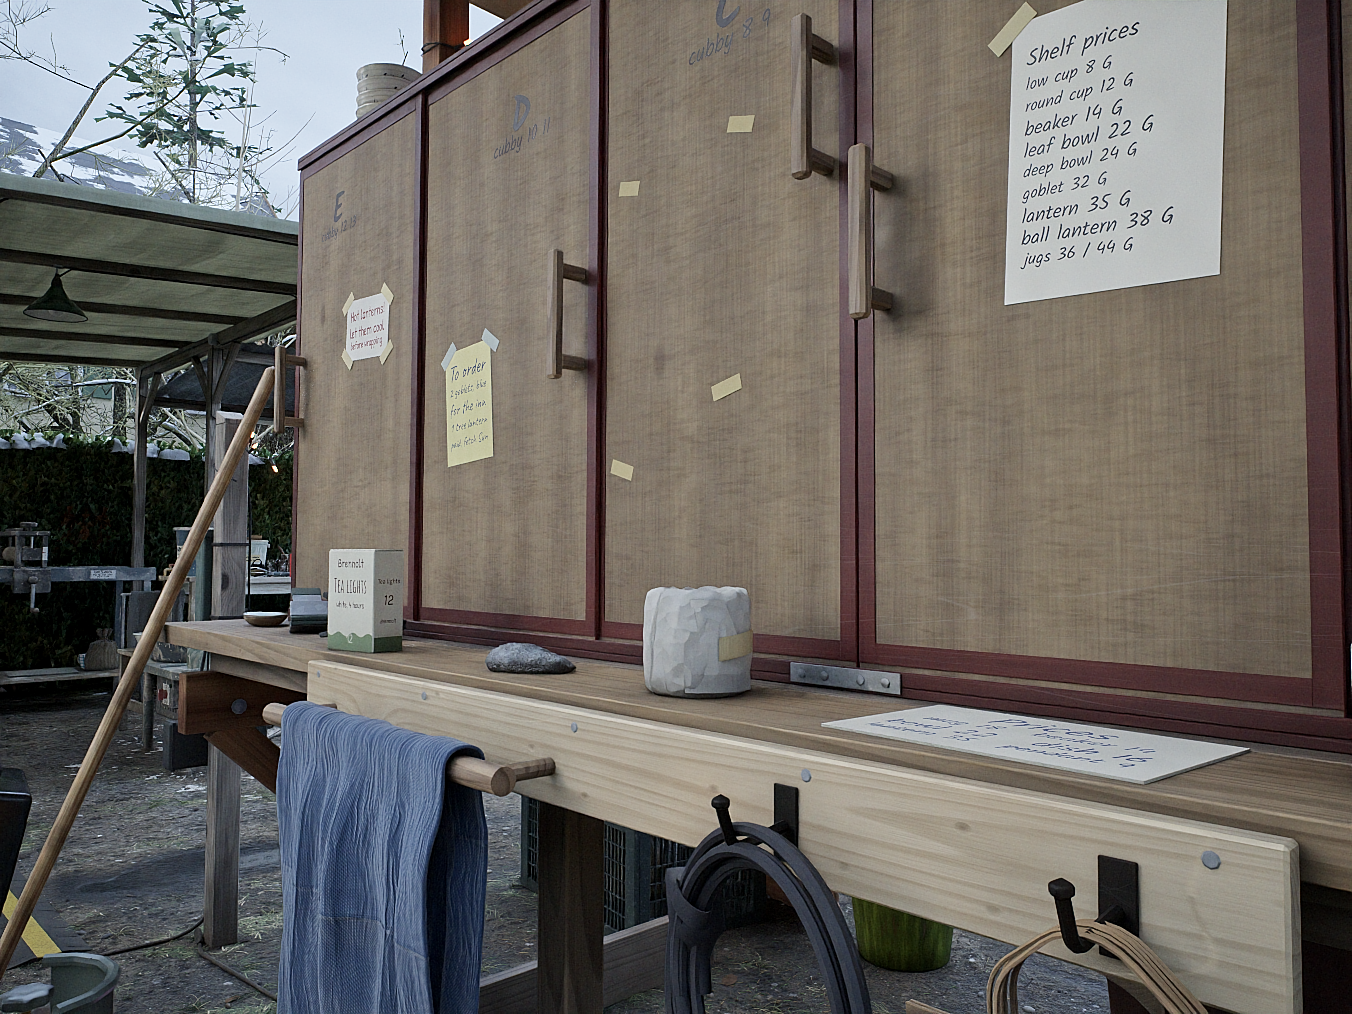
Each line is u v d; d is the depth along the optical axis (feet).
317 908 2.944
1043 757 1.777
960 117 2.549
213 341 18.074
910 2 2.670
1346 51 1.961
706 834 2.151
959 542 2.510
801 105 2.747
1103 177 2.274
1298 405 1.979
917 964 7.274
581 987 2.956
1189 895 1.448
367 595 3.629
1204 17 2.128
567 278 3.588
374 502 4.669
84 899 8.738
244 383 21.395
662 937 7.076
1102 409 2.260
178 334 18.912
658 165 3.379
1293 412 1.985
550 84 3.807
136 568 19.533
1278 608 1.992
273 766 5.217
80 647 21.324
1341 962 4.135
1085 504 2.281
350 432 4.873
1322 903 1.561
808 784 1.956
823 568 2.816
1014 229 2.428
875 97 2.742
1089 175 2.298
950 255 2.556
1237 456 2.055
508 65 4.020
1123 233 2.237
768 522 2.970
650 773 2.286
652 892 8.605
